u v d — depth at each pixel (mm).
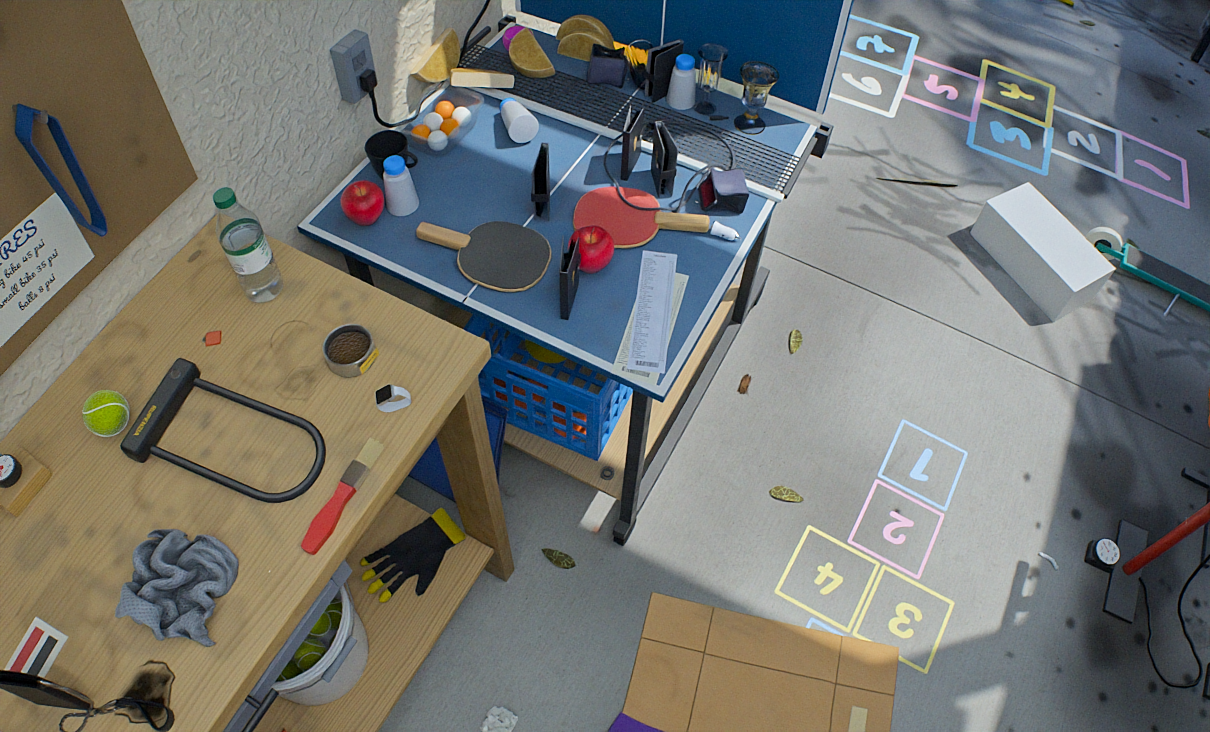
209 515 1009
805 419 2148
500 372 1712
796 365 2243
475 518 1632
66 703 828
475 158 1585
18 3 810
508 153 1593
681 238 1473
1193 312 2387
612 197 1512
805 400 2180
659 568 1916
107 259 1109
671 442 1986
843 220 2557
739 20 1579
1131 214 2632
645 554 1935
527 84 1703
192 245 1269
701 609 1855
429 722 1705
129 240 1135
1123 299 2408
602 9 1727
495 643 1809
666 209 1488
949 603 1863
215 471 1045
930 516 1992
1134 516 1984
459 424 1300
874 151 2750
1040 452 2095
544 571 1908
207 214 1295
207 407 1100
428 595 1667
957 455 2090
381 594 1649
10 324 988
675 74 1620
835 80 2972
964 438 2119
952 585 1888
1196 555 1915
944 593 1877
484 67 1735
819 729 1698
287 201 1472
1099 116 2943
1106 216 2619
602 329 1358
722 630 1827
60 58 898
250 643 919
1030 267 2351
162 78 1088
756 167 1577
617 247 1448
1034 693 1732
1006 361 2262
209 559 953
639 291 1402
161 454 1033
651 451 2090
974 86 2998
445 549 1709
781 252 2475
